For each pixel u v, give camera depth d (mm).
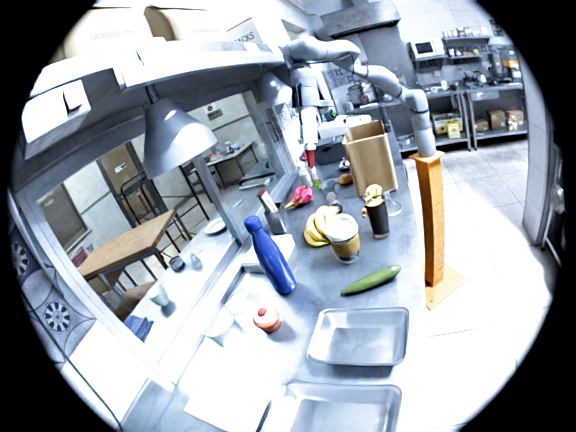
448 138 2909
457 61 2636
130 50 259
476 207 1875
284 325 626
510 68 1977
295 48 567
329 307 627
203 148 460
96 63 210
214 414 404
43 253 311
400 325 484
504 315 965
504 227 1504
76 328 339
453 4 2096
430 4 2269
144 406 394
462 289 1311
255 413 392
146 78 273
